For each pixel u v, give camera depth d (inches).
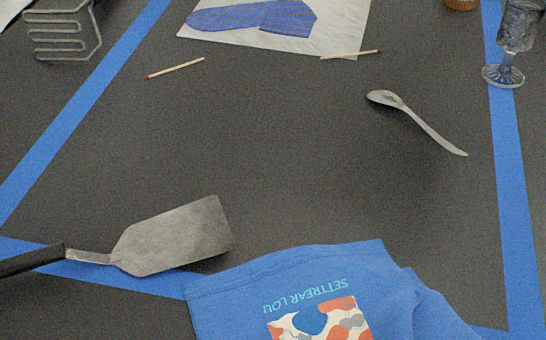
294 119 31.18
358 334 21.08
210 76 33.89
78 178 27.50
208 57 35.34
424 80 34.16
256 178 27.82
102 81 33.23
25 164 28.09
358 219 26.08
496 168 28.77
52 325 21.81
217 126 30.58
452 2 40.31
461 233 25.64
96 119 30.74
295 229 25.56
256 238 25.13
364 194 27.23
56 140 29.42
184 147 29.31
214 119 31.00
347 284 22.46
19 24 37.57
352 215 26.25
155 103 31.88
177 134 30.02
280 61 35.23
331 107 32.03
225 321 21.94
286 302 22.19
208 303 22.40
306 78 34.00
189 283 23.12
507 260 24.61
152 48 35.91
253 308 22.34
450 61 35.73
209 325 21.79
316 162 28.75
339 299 22.01
